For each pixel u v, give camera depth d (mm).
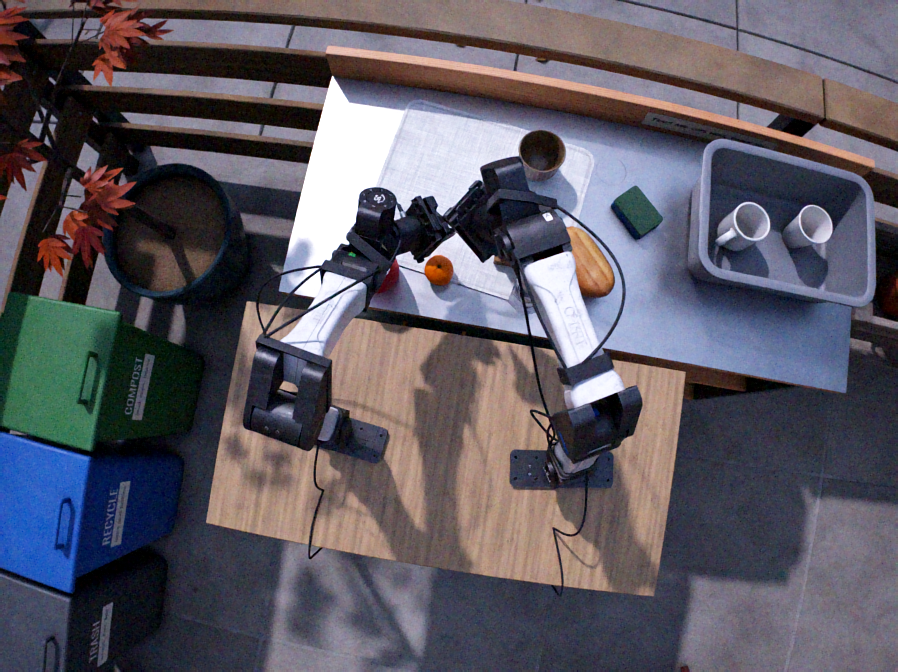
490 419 1119
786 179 1111
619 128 1211
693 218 1150
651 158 1202
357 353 1135
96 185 818
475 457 1109
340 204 1189
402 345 1137
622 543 1087
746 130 1119
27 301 1364
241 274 1947
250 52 1329
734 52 1140
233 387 1127
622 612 1897
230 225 1663
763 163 1079
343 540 1089
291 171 2102
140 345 1517
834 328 1155
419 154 1198
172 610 1896
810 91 1129
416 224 934
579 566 1082
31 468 1308
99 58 803
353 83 1226
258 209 2083
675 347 1149
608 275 1089
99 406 1333
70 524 1291
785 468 1959
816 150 1116
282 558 1923
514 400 1123
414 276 1168
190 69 1434
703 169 1052
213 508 1096
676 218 1185
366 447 1102
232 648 1880
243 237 1791
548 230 696
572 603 1902
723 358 1146
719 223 1165
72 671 1302
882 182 1317
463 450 1111
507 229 701
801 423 1979
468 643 1886
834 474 1953
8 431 1592
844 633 1873
